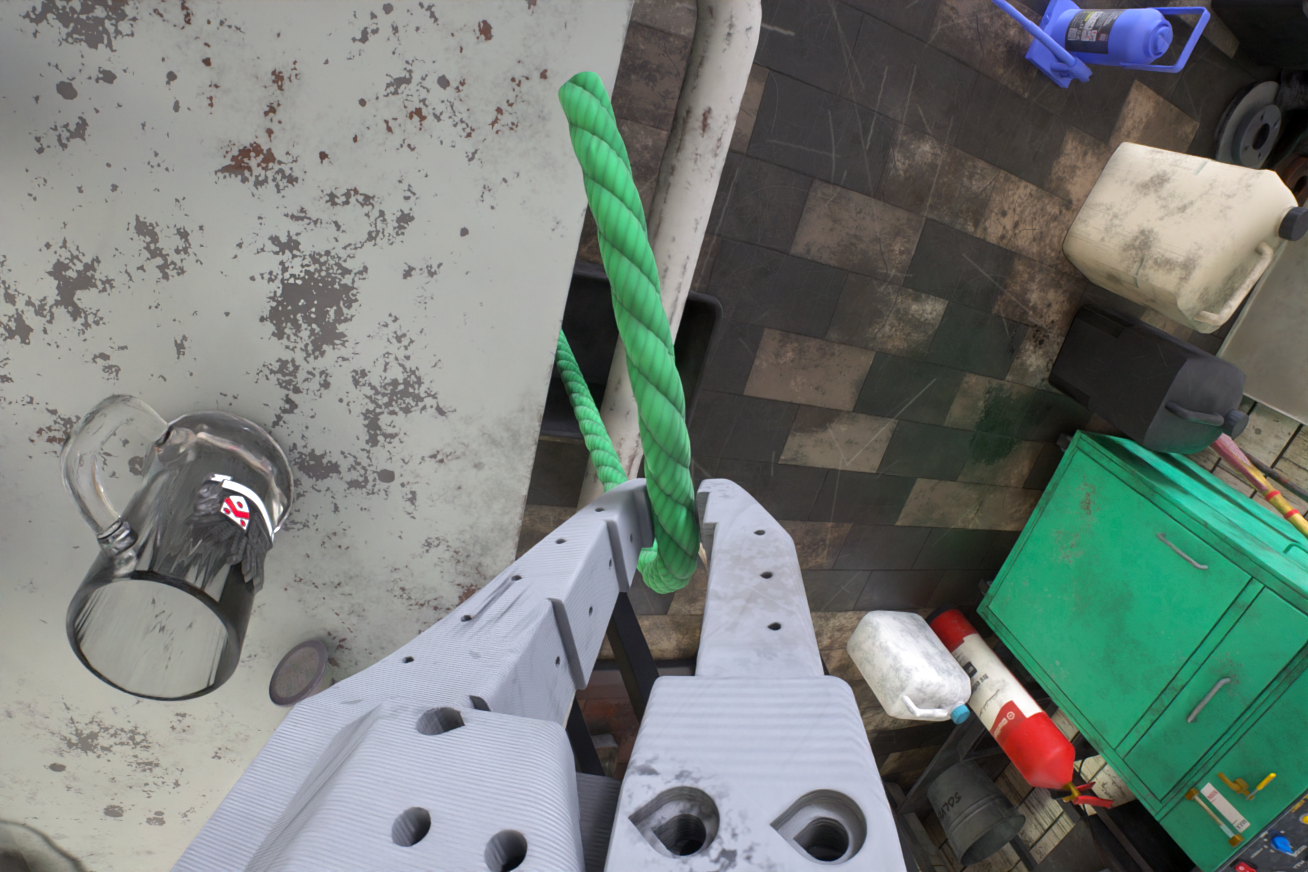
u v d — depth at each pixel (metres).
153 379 0.174
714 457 1.428
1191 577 1.331
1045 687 1.664
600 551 0.103
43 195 0.144
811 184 1.181
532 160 0.178
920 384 1.497
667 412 0.101
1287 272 1.651
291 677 0.223
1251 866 1.176
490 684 0.074
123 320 0.164
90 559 0.194
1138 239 1.239
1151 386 1.338
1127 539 1.488
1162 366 1.315
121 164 0.146
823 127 1.132
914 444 1.587
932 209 1.276
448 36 0.156
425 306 0.189
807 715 0.051
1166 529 1.397
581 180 0.184
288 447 0.197
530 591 0.091
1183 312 1.191
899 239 1.290
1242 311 1.742
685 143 0.209
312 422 0.196
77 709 0.221
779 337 1.325
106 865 0.267
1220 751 1.232
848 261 1.283
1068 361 1.553
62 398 0.168
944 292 1.387
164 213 0.155
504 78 0.165
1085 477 1.616
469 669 0.077
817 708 0.051
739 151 1.114
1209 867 1.220
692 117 0.205
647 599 1.582
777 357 1.348
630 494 0.113
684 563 0.116
